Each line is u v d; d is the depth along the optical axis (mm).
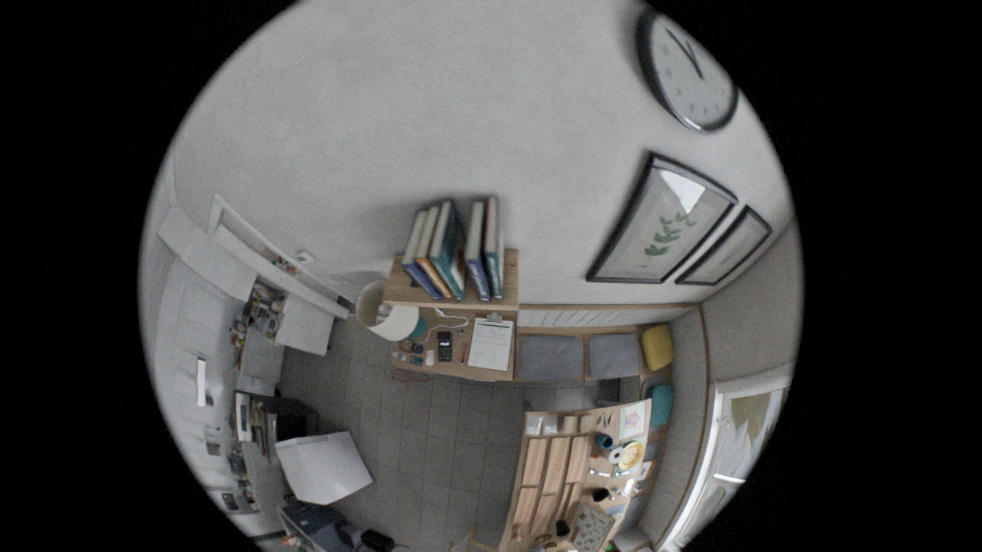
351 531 761
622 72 104
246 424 829
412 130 290
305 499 589
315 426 1649
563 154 304
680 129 129
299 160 304
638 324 1242
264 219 496
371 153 332
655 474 572
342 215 524
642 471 634
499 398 1649
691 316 845
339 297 2557
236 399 836
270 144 222
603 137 240
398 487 1309
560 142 281
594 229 480
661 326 1100
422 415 1689
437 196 456
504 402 1623
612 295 856
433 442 1544
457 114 259
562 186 378
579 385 1536
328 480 877
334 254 763
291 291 1502
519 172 367
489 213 407
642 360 1112
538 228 523
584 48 94
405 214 523
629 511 440
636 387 1091
